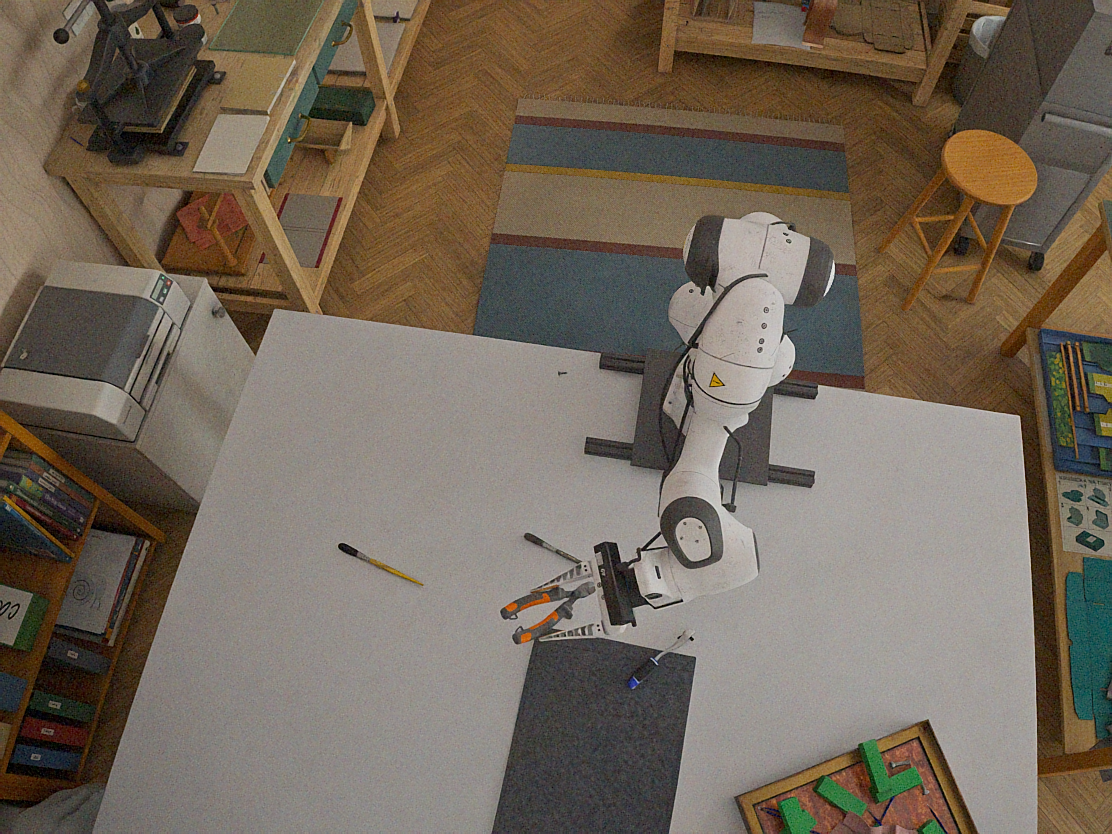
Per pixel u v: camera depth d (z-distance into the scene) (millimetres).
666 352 1877
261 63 2247
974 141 2451
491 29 3576
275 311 1985
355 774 1511
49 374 1943
